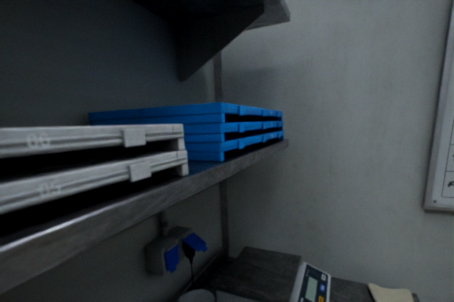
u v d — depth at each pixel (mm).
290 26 843
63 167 187
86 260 518
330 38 803
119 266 599
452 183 744
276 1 621
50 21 431
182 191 271
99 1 515
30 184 144
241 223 1086
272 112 650
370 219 869
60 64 450
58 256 152
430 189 766
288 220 994
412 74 737
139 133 217
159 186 242
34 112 416
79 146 170
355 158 847
